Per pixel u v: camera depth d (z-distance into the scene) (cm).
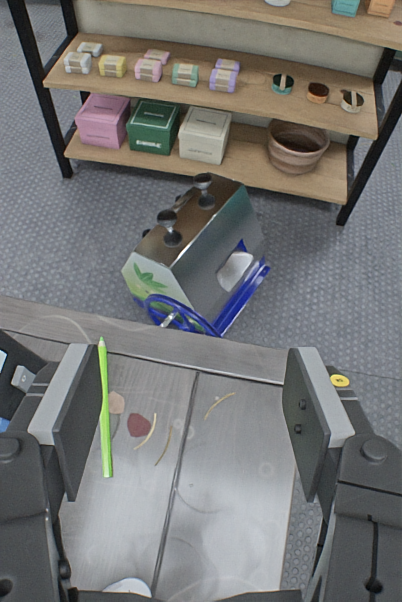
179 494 45.7
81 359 10.3
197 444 48.4
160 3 108.2
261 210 182.6
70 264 164.0
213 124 163.5
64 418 8.3
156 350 53.4
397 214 187.9
